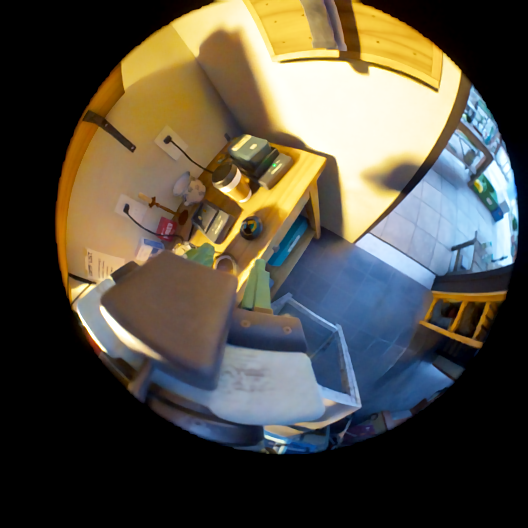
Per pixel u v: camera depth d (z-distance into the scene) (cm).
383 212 45.1
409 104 11.5
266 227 31.4
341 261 101.3
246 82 24.9
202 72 21.7
